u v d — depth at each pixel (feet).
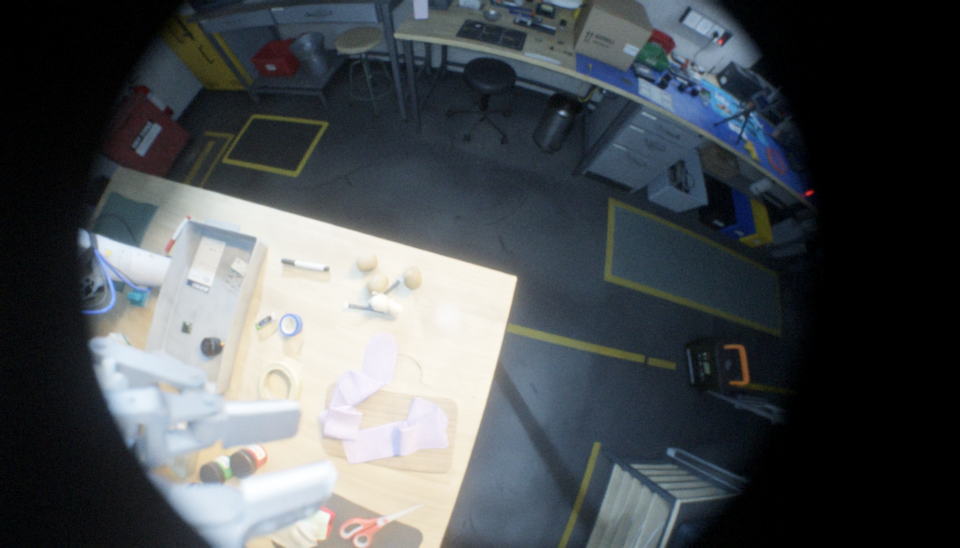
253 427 0.282
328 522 1.244
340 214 4.926
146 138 4.041
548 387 4.161
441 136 5.523
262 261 1.738
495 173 5.290
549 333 4.426
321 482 0.242
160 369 0.237
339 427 1.423
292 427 0.335
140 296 1.552
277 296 1.705
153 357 0.245
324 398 1.531
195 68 4.825
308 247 1.815
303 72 5.309
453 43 3.085
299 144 5.393
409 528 1.289
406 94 5.138
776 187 4.871
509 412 4.032
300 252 1.803
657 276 4.780
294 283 1.737
